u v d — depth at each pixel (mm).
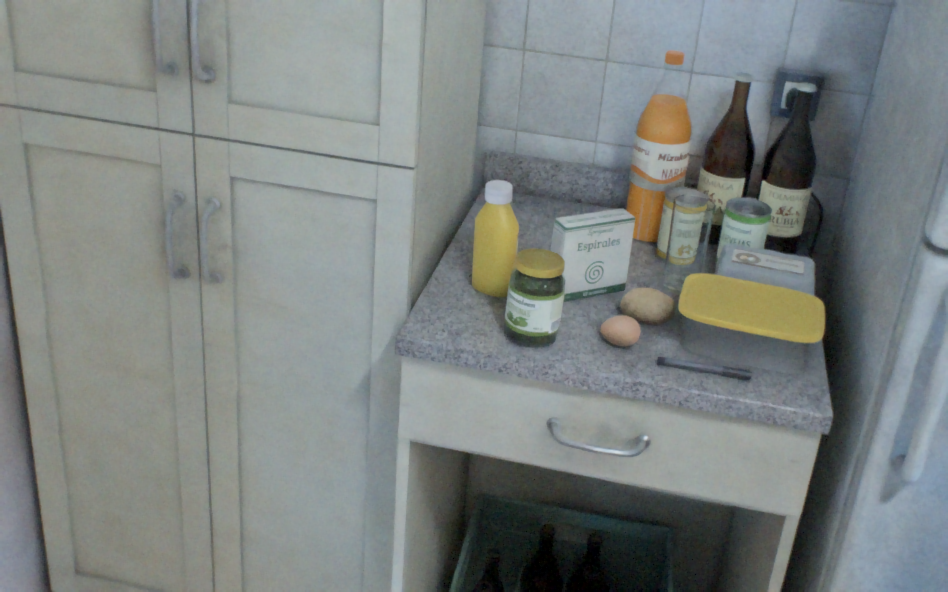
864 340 1502
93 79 1609
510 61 1921
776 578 1571
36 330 1828
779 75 1799
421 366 1530
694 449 1487
